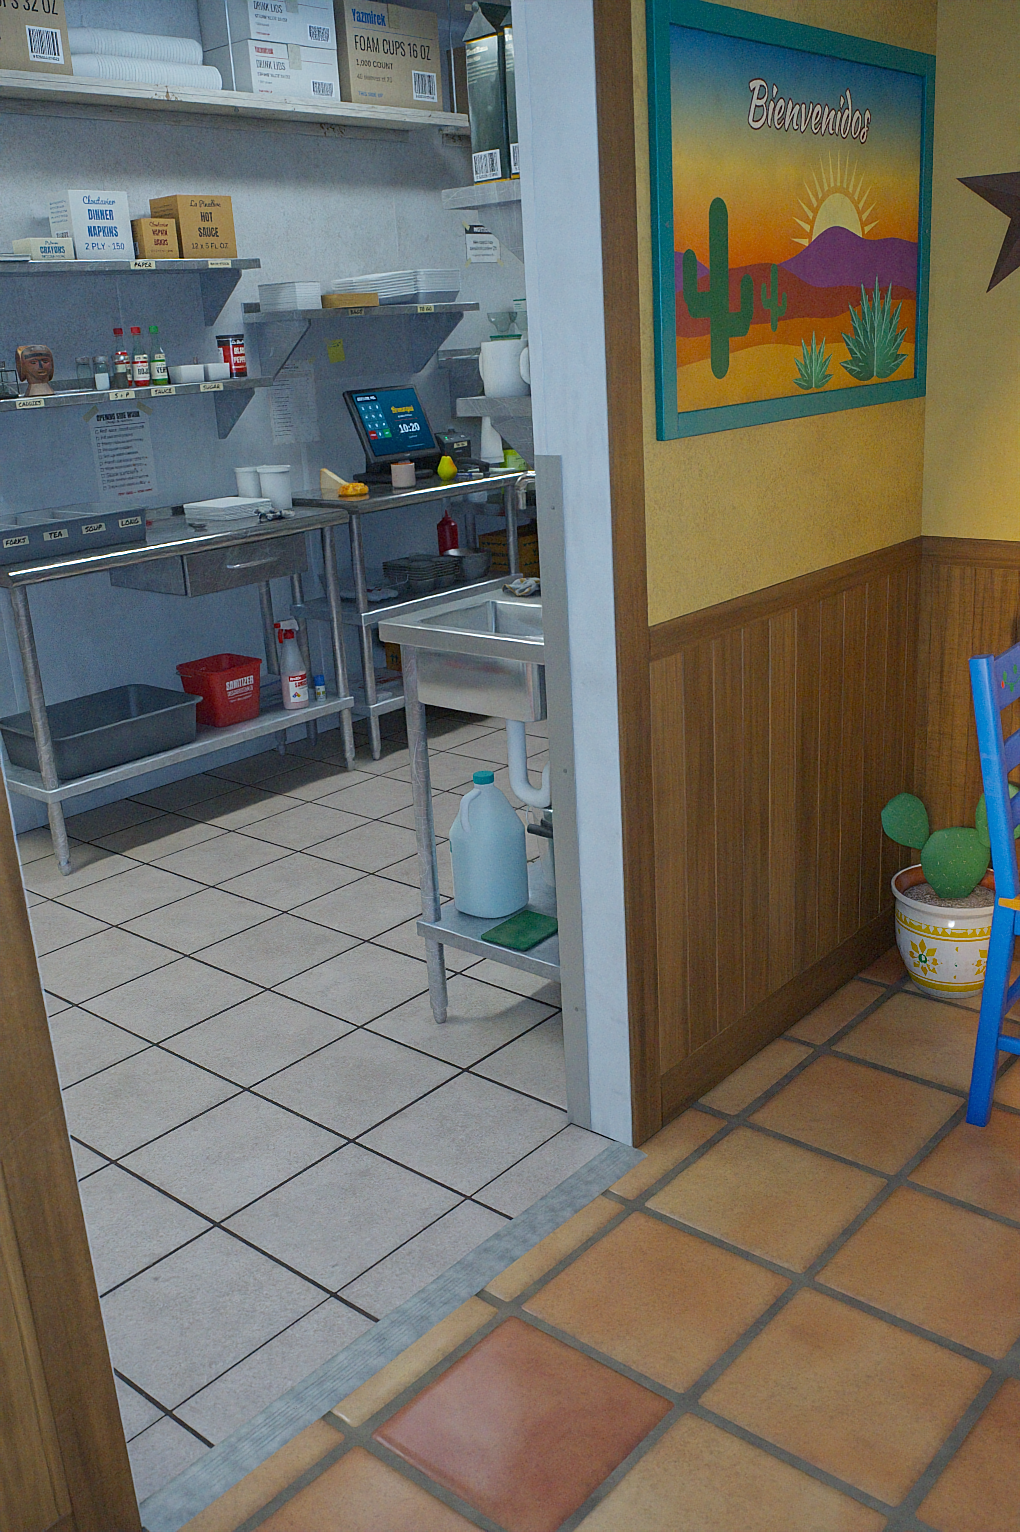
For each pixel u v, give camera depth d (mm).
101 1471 1658
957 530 2909
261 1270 2205
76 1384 1608
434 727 5139
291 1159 2500
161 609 4526
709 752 2449
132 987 3204
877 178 2560
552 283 2076
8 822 1426
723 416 2282
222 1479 1797
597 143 1963
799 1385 1905
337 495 4631
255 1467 1818
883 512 2814
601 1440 1831
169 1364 2012
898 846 3129
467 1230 2275
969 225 2722
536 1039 2868
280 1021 3005
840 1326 2010
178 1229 2319
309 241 4739
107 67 3854
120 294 4225
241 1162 2499
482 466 4988
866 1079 2649
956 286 2771
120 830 4250
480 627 2827
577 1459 1802
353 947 3350
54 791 3813
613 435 2087
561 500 2174
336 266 4846
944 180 2730
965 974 2875
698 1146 2474
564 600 2225
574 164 1994
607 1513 1719
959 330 2792
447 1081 2731
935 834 2892
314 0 4295
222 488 4631
